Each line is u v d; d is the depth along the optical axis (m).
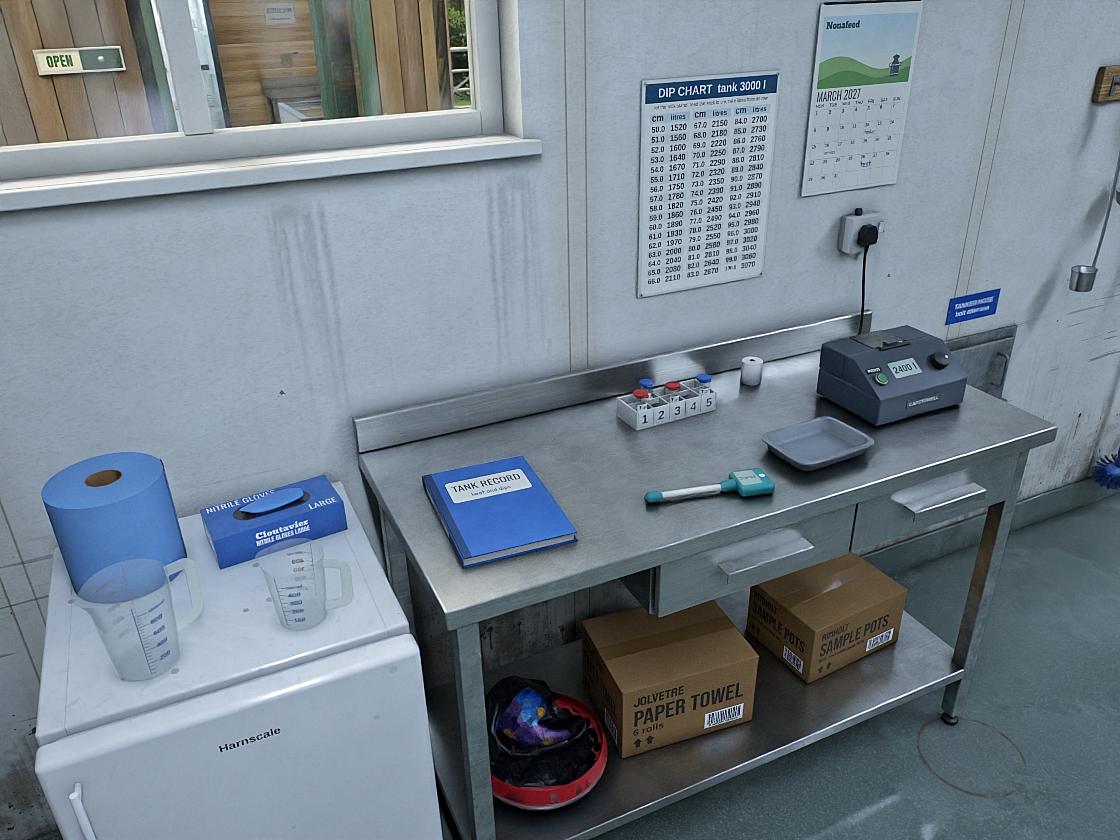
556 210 1.853
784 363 2.227
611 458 1.808
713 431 1.904
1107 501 3.257
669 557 1.542
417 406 1.866
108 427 1.643
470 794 1.642
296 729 1.346
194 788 1.310
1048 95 2.327
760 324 2.224
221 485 1.785
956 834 2.020
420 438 1.897
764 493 1.662
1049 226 2.541
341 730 1.385
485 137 1.783
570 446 1.858
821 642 2.137
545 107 1.751
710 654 1.998
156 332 1.610
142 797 1.277
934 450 1.808
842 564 2.339
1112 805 2.080
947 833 2.023
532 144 1.740
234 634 1.419
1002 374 2.688
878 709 2.116
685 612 2.132
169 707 1.285
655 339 2.102
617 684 1.921
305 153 1.662
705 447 1.841
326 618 1.449
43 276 1.495
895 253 2.324
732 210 2.038
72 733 1.258
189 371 1.664
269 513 1.621
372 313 1.773
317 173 1.588
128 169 1.556
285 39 8.460
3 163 1.489
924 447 1.820
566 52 1.724
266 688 1.314
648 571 1.610
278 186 1.597
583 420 1.966
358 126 1.710
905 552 2.872
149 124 5.024
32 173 1.512
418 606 2.126
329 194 1.641
